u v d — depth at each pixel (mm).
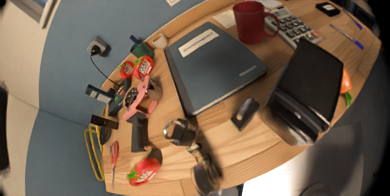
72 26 241
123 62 490
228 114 214
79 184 488
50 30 183
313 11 149
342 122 331
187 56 309
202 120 237
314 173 122
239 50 231
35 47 170
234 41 248
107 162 359
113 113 424
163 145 260
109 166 343
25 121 252
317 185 98
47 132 431
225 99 228
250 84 211
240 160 168
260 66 191
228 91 209
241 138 184
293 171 162
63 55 306
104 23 310
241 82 202
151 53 437
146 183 239
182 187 196
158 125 293
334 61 54
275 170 190
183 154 227
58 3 132
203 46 294
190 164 210
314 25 146
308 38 145
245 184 214
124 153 322
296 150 121
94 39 316
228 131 201
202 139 221
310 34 139
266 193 175
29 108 311
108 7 266
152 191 220
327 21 114
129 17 337
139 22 371
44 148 355
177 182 205
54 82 370
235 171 164
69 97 511
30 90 273
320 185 91
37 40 160
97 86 555
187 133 200
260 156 153
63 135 572
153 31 427
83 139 752
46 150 365
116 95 433
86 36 311
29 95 284
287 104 88
